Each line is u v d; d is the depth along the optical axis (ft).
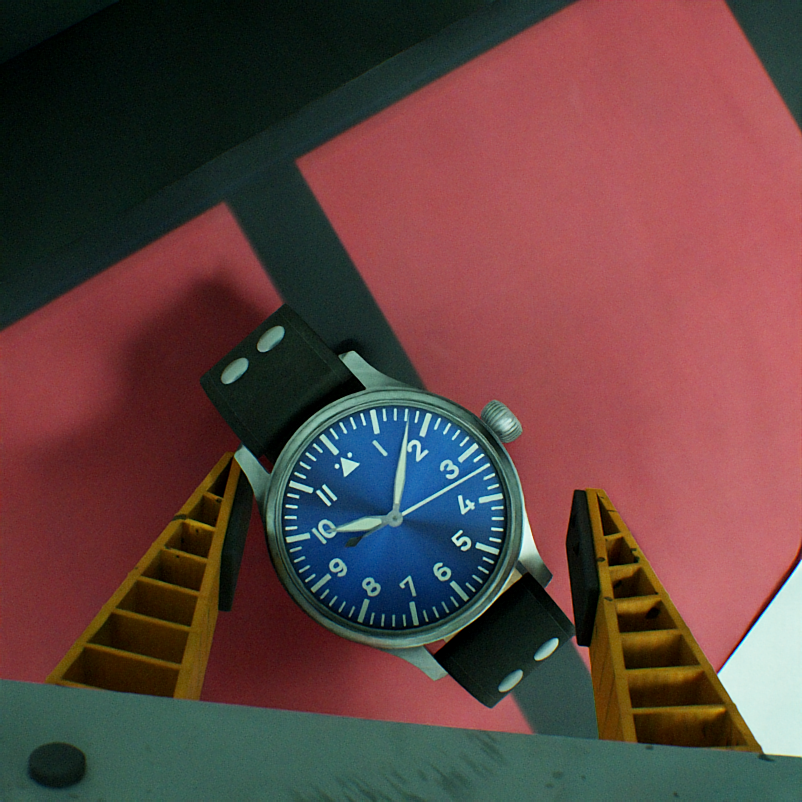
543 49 1.033
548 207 1.033
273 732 0.629
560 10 1.033
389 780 0.609
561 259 1.033
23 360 1.025
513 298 1.033
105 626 0.778
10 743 0.605
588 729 1.034
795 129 1.037
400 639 0.872
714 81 1.036
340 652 1.030
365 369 0.883
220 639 1.028
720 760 0.638
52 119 3.436
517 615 0.894
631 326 1.035
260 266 1.029
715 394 1.036
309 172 1.029
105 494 1.026
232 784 0.598
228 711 0.638
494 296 1.032
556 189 1.033
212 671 1.028
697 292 1.036
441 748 0.630
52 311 1.025
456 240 1.032
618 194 1.034
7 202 3.433
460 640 0.892
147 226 1.027
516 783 0.615
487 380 1.032
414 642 0.873
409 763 0.620
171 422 1.027
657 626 0.847
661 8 1.035
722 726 0.763
